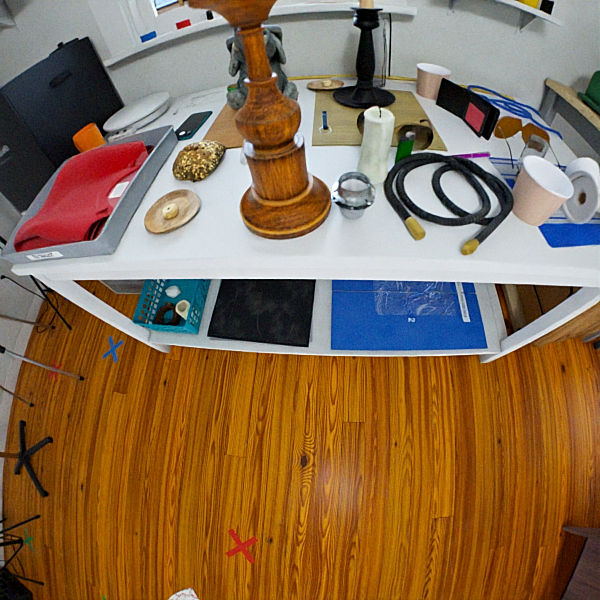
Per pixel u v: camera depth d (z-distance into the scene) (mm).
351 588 590
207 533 731
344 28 551
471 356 959
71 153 575
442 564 586
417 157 395
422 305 903
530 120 517
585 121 418
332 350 873
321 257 340
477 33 466
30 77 337
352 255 336
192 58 638
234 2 127
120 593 545
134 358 1102
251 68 201
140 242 393
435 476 766
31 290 1258
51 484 794
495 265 315
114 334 1174
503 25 408
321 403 949
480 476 732
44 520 684
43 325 1134
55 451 884
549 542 500
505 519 621
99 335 1180
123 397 1014
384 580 592
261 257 350
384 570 614
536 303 877
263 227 347
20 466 782
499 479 709
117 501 784
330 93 589
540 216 308
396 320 888
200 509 780
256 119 235
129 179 477
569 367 849
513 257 310
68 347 1163
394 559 632
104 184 474
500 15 383
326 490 794
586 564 333
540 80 517
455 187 383
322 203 354
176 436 924
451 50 546
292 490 804
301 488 805
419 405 901
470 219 320
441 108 531
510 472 711
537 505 609
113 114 706
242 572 648
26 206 655
